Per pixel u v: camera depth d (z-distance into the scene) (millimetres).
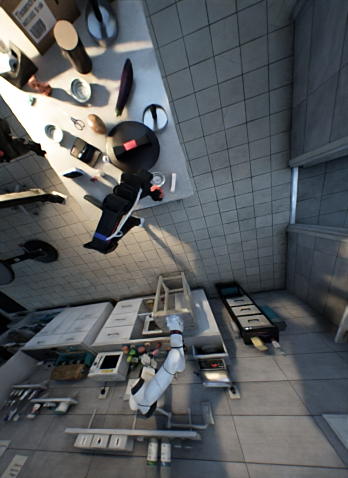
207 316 1504
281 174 1312
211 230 1630
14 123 1211
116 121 596
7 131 405
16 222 1694
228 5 867
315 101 929
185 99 1087
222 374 1098
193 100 1088
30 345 1694
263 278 1960
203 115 1129
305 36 861
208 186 1394
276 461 796
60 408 1217
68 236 1760
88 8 448
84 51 461
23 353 1695
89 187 737
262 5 862
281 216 1511
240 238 1665
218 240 1692
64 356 1679
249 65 986
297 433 866
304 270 1561
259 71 997
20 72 513
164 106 566
